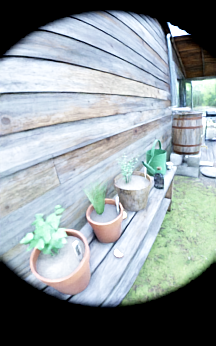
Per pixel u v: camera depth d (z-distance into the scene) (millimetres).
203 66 3192
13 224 506
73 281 376
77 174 779
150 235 1066
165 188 1089
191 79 4130
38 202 600
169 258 1031
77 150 770
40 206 608
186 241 1151
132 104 1273
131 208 876
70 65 662
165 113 2379
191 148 2103
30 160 551
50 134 621
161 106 2119
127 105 1193
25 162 534
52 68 582
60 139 667
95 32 769
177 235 1235
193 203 1624
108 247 656
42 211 617
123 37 1037
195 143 2058
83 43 710
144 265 1015
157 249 1135
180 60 3067
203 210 1472
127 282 741
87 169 854
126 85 1149
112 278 504
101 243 685
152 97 1721
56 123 635
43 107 575
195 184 2010
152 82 1695
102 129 934
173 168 1416
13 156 494
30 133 544
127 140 1257
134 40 1207
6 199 481
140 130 1493
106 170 1021
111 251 632
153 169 1247
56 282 349
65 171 710
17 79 465
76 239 540
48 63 562
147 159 1306
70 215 767
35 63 513
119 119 1109
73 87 692
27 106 517
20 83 477
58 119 642
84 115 780
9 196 491
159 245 1172
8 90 444
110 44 907
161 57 1995
